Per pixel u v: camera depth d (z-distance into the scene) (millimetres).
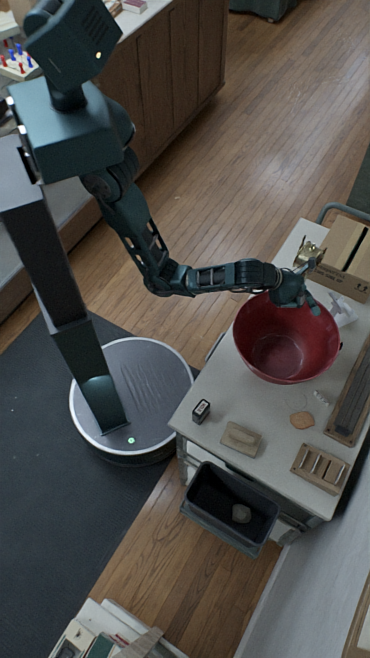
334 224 1502
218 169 3035
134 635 1357
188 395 1304
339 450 1225
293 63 3664
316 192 2926
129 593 1793
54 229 926
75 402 1931
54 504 1957
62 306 1128
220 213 2835
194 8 2595
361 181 2656
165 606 1771
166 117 2861
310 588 1122
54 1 706
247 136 3205
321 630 871
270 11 3896
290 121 3289
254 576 1825
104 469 2035
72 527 1911
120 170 951
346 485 1334
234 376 1334
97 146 820
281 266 1542
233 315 2454
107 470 2031
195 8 2603
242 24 3967
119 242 2714
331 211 2846
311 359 1332
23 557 1853
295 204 2873
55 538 1889
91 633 1327
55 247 963
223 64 3197
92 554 1859
